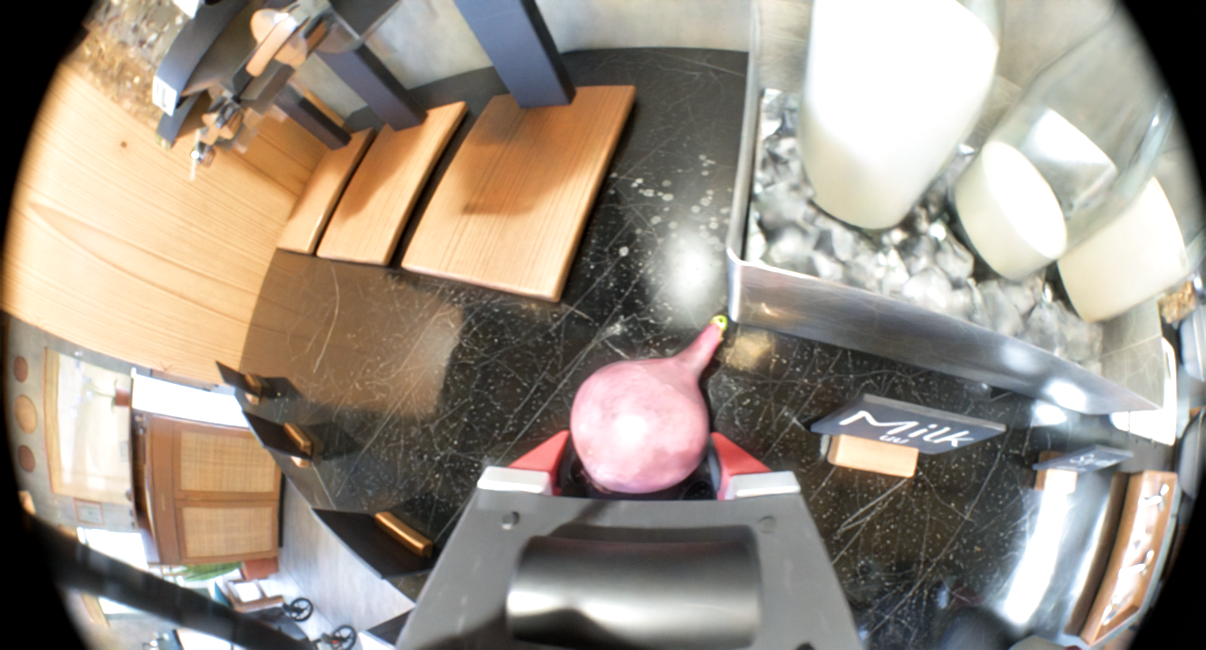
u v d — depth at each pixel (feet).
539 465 0.470
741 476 0.406
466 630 0.206
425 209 1.047
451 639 0.191
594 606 0.208
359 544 0.571
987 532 0.393
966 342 0.346
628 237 0.814
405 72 1.318
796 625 0.195
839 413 0.461
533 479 0.419
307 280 1.196
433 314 0.911
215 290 1.184
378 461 0.843
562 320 0.801
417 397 0.857
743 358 0.678
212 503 2.877
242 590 4.667
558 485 0.494
